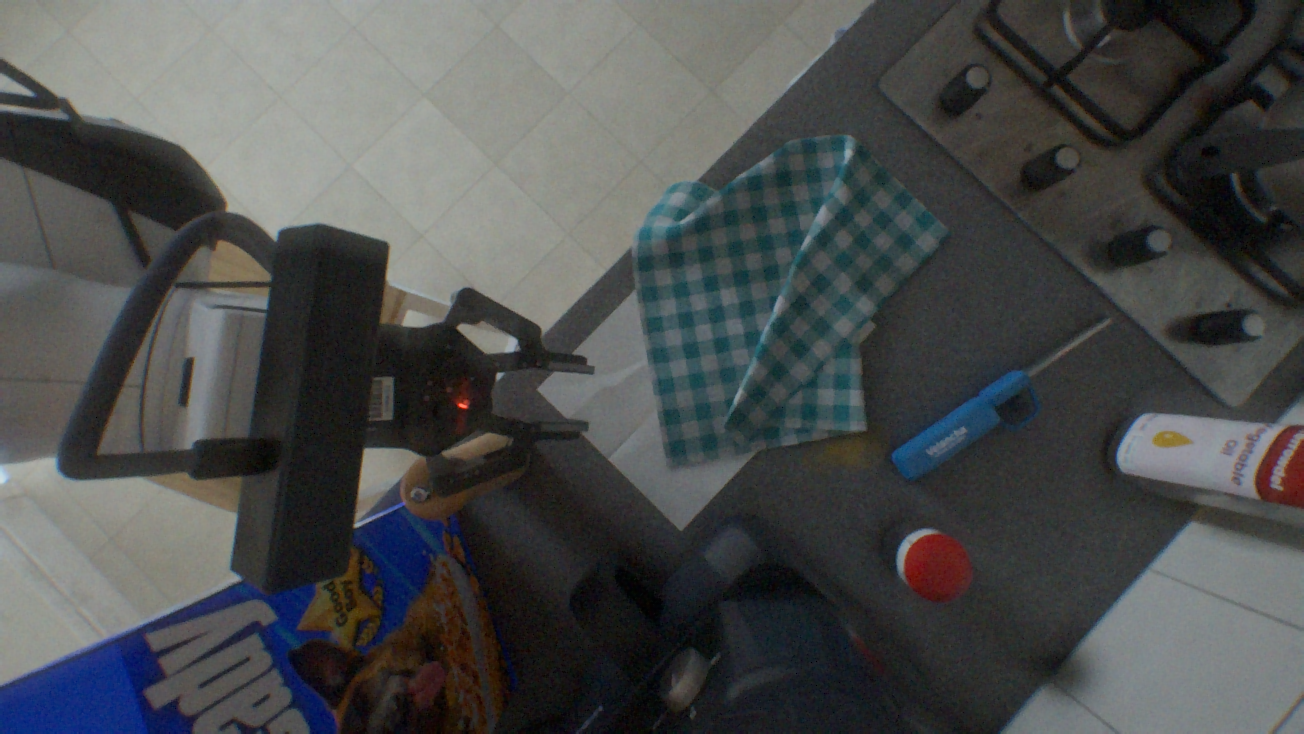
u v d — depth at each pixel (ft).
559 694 1.672
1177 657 1.443
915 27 1.824
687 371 1.737
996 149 1.773
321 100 4.886
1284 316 1.737
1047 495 1.717
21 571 4.204
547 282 4.776
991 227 1.777
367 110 4.881
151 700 0.711
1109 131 1.742
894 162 1.791
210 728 0.767
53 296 0.694
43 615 4.110
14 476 4.650
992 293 1.762
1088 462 1.725
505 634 1.684
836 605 1.189
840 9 4.956
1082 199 1.762
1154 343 1.751
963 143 1.774
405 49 4.921
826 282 1.748
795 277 1.726
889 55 1.817
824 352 1.735
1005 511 1.714
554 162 4.851
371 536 1.272
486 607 1.664
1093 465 1.724
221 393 0.645
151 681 0.720
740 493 1.716
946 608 1.693
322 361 0.565
